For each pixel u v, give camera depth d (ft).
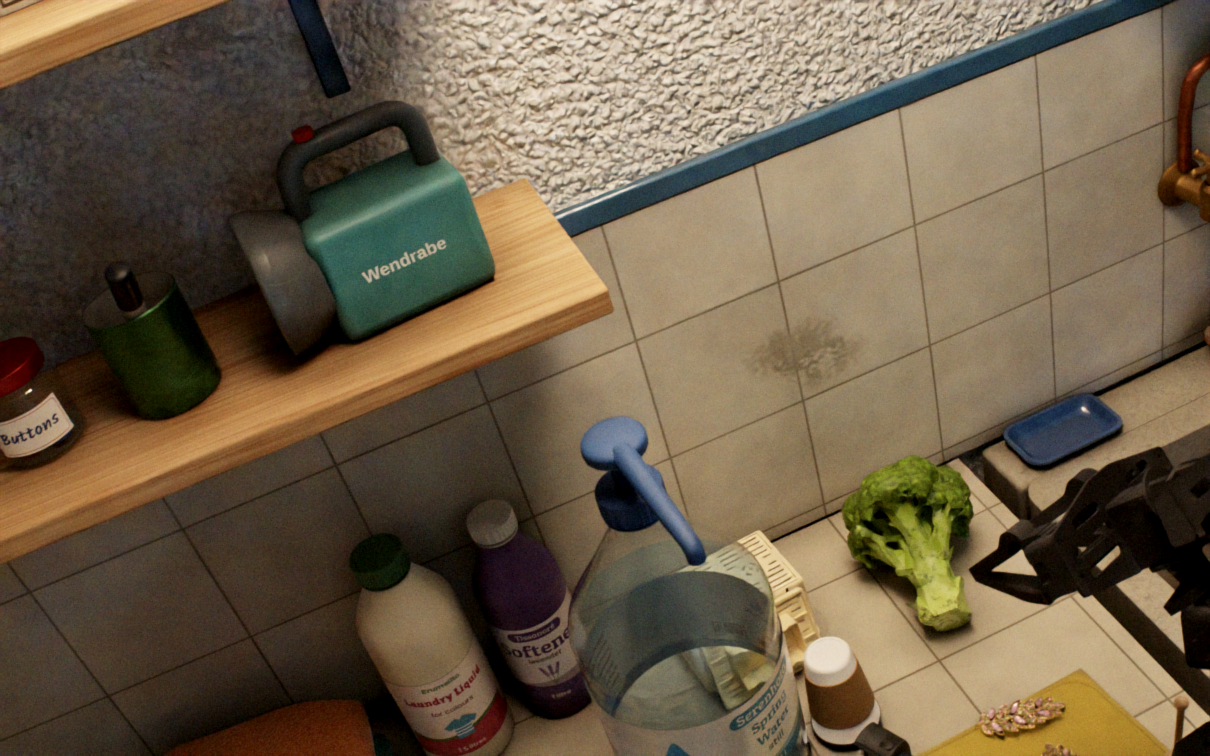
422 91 3.371
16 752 3.969
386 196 2.937
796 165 3.835
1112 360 4.751
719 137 3.747
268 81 3.219
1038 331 4.537
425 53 3.320
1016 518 4.406
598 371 3.976
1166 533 2.376
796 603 4.067
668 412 4.152
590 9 3.411
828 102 3.811
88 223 3.241
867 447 4.539
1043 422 4.729
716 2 3.527
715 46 3.594
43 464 2.975
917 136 3.929
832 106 3.781
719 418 4.237
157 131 3.186
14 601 3.686
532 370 3.891
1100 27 3.945
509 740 4.157
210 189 3.308
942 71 3.830
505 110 3.475
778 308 4.087
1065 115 4.083
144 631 3.898
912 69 3.850
